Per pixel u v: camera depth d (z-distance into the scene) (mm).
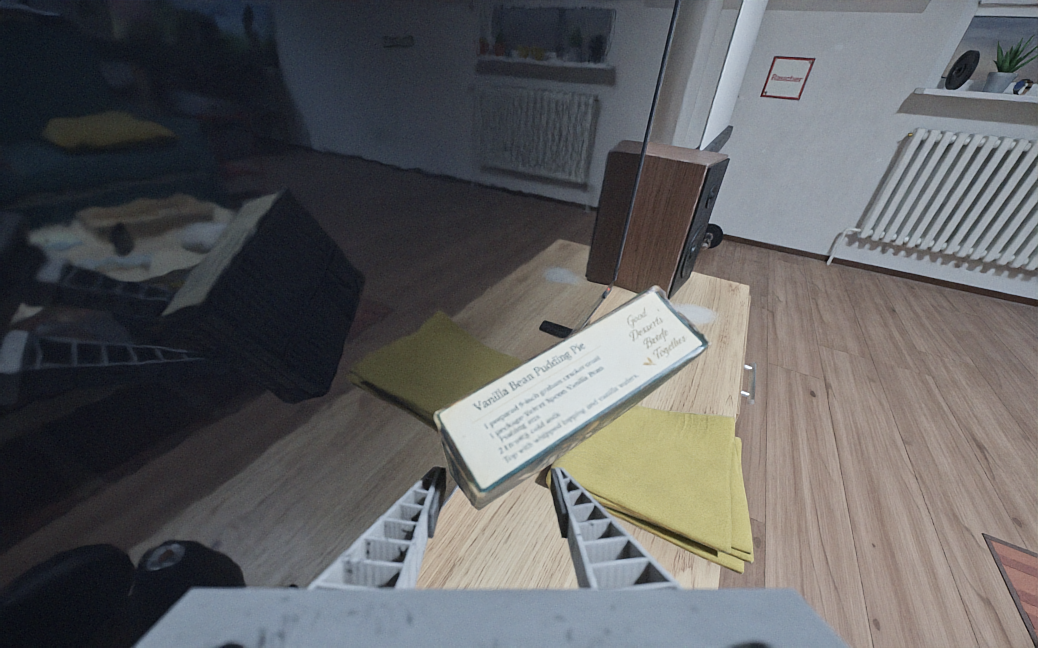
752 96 2417
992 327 1989
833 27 2137
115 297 110
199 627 68
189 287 125
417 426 276
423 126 192
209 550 161
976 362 1711
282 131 135
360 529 253
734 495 440
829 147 2354
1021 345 1859
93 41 92
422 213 211
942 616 861
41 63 87
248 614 71
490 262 294
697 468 464
